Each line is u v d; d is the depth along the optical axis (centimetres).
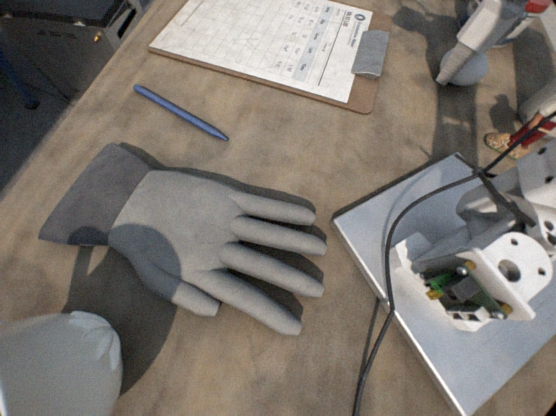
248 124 27.9
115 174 22.2
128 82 29.5
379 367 19.0
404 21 38.1
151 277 18.4
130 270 20.9
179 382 17.9
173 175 22.1
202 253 19.3
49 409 10.4
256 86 30.5
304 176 25.6
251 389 18.0
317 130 28.2
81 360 12.8
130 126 26.9
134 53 31.6
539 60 36.2
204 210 20.5
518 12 22.1
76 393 11.9
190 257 19.1
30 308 19.3
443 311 19.0
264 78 30.5
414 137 28.6
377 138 28.2
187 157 25.7
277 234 20.1
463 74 30.0
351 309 20.6
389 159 27.1
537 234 14.8
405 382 18.7
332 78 31.3
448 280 14.5
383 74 32.8
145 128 26.9
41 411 10.0
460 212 20.1
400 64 33.9
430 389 18.6
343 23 36.2
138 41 32.6
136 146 25.9
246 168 25.6
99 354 13.7
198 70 31.0
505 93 32.7
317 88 30.4
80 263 20.8
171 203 20.6
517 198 16.1
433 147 28.2
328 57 32.9
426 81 32.8
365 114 29.6
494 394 18.7
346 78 31.4
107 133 26.4
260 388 18.0
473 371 18.0
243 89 30.1
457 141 28.8
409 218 22.8
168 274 18.8
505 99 32.2
